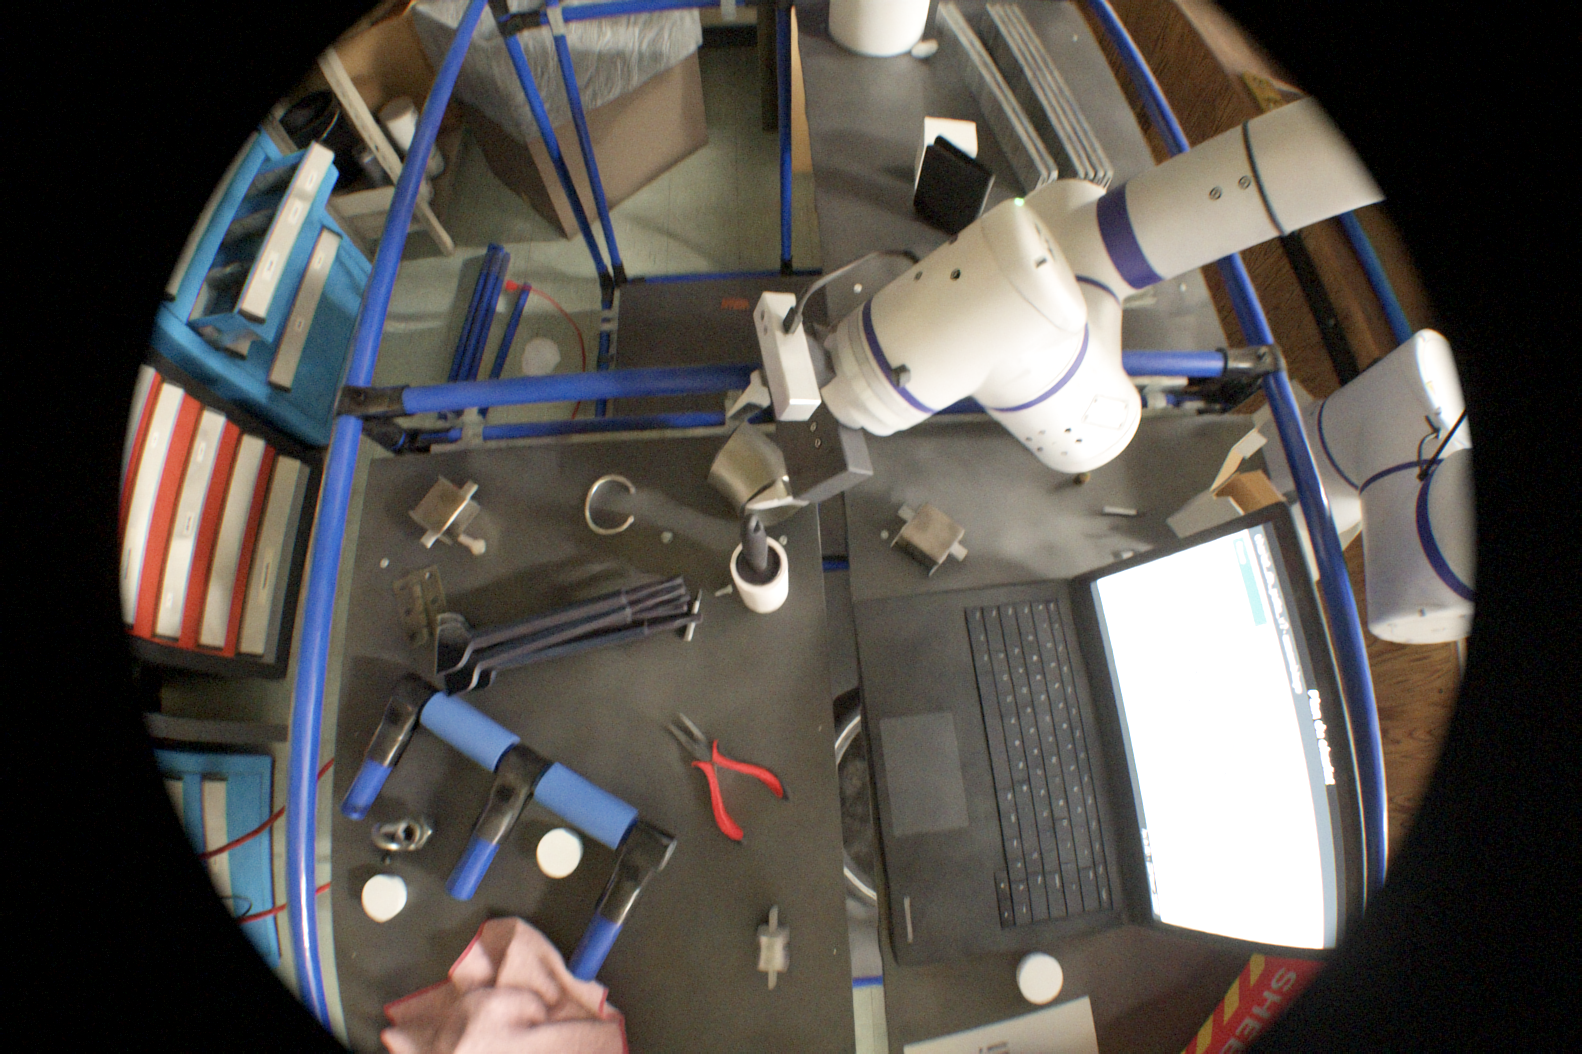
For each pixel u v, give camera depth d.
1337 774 0.343
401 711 0.526
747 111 2.017
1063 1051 0.475
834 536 1.397
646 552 0.611
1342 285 0.855
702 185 1.906
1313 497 0.555
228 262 1.227
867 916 1.163
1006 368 0.393
